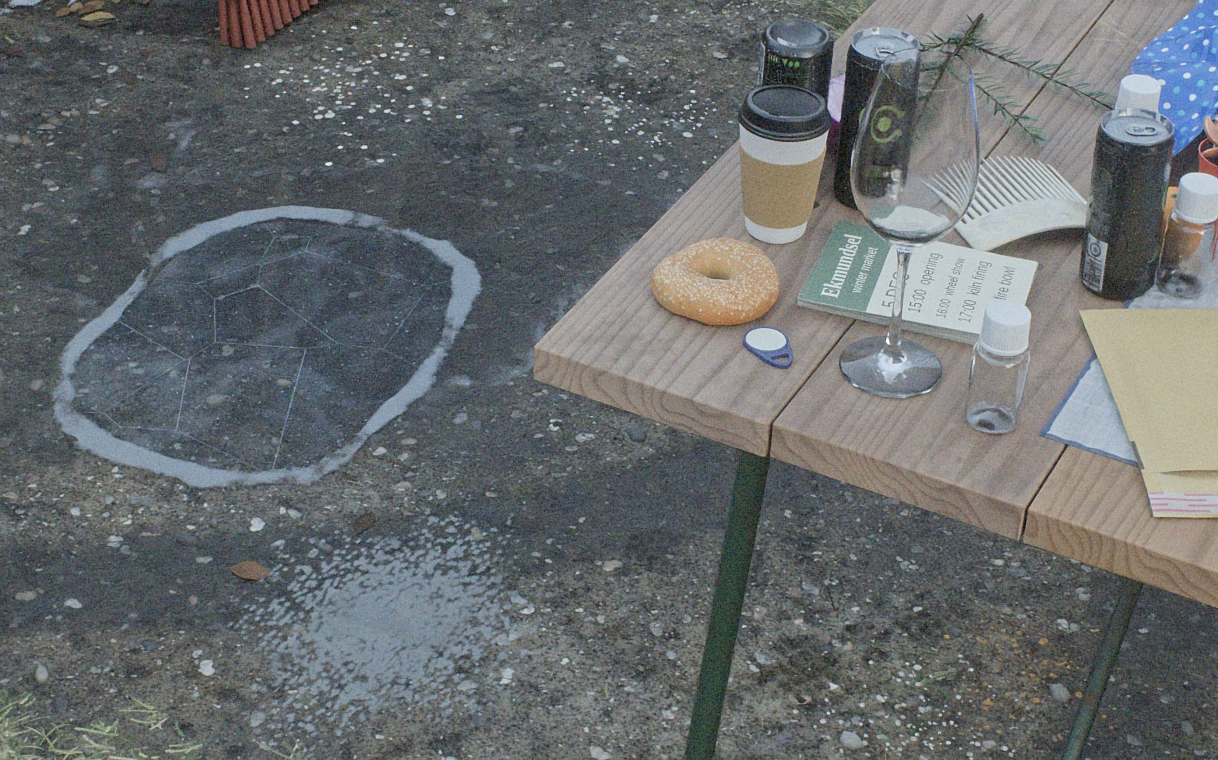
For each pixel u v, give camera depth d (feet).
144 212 10.591
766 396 5.402
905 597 8.726
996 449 5.278
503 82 11.646
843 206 6.061
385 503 9.040
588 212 10.734
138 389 9.550
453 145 11.153
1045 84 6.635
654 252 5.857
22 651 8.317
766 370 5.482
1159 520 5.102
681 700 8.250
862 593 8.734
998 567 8.881
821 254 5.819
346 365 9.735
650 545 8.904
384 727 8.089
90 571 8.665
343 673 8.292
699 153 11.182
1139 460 5.235
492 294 10.184
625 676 8.335
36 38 11.816
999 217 5.949
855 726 8.182
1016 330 5.174
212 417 9.423
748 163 5.784
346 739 8.037
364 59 11.775
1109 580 8.847
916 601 8.711
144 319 9.937
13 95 11.363
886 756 8.072
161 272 10.219
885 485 5.263
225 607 8.539
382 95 11.500
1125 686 8.393
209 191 10.750
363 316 10.017
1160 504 5.123
